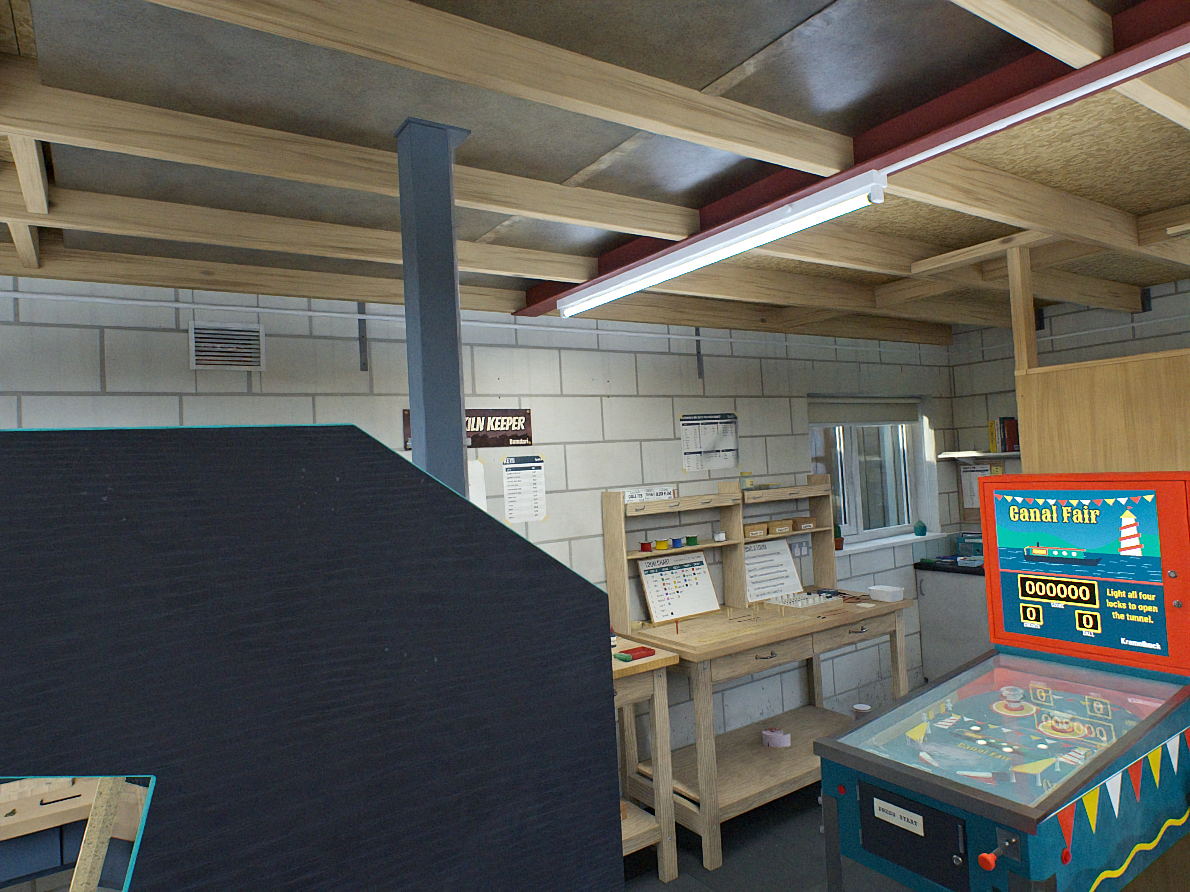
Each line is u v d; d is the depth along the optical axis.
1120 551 2.178
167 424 2.587
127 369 2.529
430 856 0.769
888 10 1.351
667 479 3.822
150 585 0.645
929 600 4.885
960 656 4.718
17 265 2.344
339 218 2.272
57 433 0.615
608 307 3.622
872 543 4.798
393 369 3.049
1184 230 2.285
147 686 0.639
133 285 2.555
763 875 2.987
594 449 3.580
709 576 3.817
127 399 2.525
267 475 0.703
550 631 0.863
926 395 5.218
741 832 3.338
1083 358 4.608
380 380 3.016
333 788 0.719
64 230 2.249
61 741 0.604
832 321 4.567
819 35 1.420
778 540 4.180
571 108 1.459
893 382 4.950
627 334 3.710
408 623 0.770
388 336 3.046
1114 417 2.439
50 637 0.604
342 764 0.725
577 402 3.542
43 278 2.411
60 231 2.398
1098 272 3.866
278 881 0.687
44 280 2.416
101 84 1.446
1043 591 2.360
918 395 5.269
